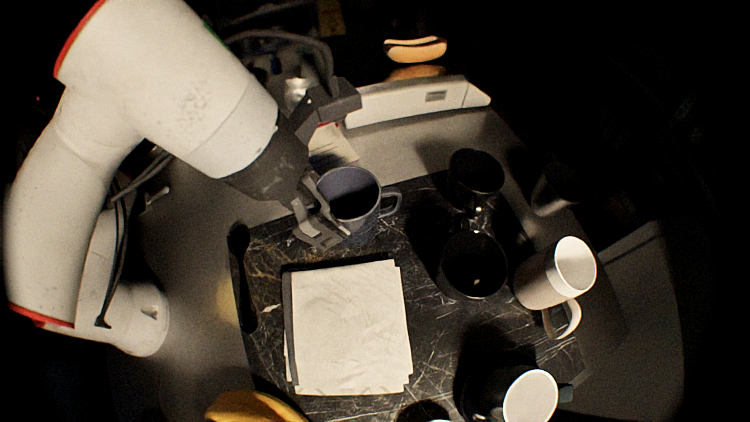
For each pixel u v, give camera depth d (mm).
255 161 166
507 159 468
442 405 284
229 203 432
